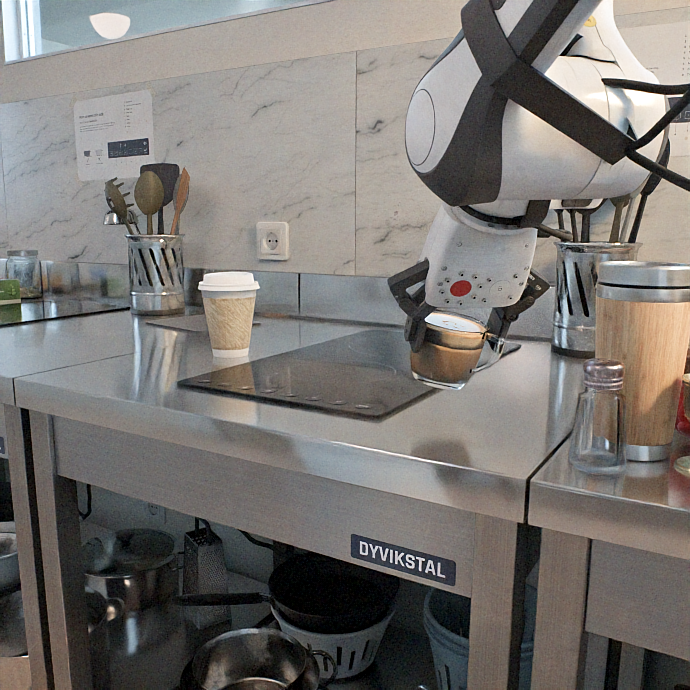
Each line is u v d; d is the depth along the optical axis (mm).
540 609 592
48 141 1868
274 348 1147
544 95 390
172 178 1632
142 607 1530
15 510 993
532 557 682
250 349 1137
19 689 1158
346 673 1298
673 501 521
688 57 1058
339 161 1409
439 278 640
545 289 693
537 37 358
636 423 601
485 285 651
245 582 1663
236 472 763
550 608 587
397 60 1309
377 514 674
